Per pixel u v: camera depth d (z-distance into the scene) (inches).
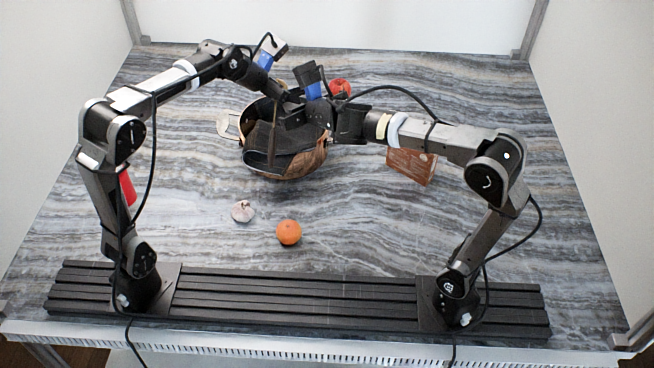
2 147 42.93
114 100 30.62
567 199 50.51
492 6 63.04
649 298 38.49
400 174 52.67
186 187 51.16
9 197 44.19
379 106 60.30
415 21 65.24
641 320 37.50
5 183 43.55
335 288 41.56
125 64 65.89
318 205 49.70
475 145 27.85
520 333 38.96
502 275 44.37
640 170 40.56
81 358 73.55
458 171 53.05
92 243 46.31
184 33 68.42
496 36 66.16
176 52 67.86
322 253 45.83
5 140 43.28
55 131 51.05
